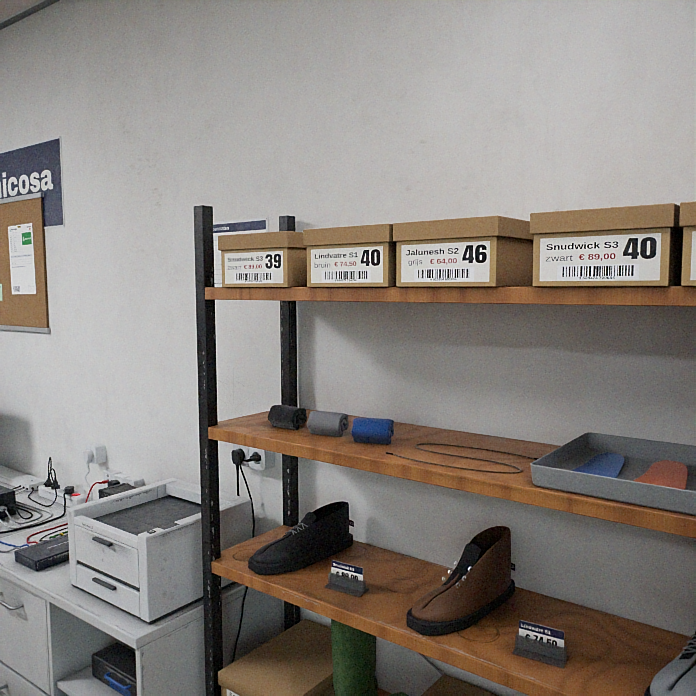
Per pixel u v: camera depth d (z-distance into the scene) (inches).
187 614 69.00
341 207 71.08
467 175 61.85
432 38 62.99
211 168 83.01
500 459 52.92
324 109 71.48
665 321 52.43
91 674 77.26
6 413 121.25
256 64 77.03
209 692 68.44
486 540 59.68
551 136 56.81
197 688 70.66
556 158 56.69
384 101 66.78
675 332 52.04
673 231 39.31
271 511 81.09
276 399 79.14
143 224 92.27
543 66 56.78
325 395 74.43
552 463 48.93
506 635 52.48
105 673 74.92
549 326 58.17
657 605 54.41
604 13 53.47
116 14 92.42
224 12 79.56
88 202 100.07
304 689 63.59
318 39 71.26
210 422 65.73
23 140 110.29
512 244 47.11
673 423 52.63
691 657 44.39
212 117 82.20
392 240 50.67
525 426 60.23
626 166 53.32
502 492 46.72
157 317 91.93
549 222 42.62
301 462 77.43
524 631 50.13
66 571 79.31
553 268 42.89
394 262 51.40
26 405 116.46
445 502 65.96
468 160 61.67
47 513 99.62
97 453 101.16
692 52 49.88
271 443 60.33
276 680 65.06
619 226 40.11
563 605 57.34
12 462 121.26
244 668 67.12
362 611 56.44
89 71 97.37
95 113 97.24
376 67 67.05
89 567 72.69
